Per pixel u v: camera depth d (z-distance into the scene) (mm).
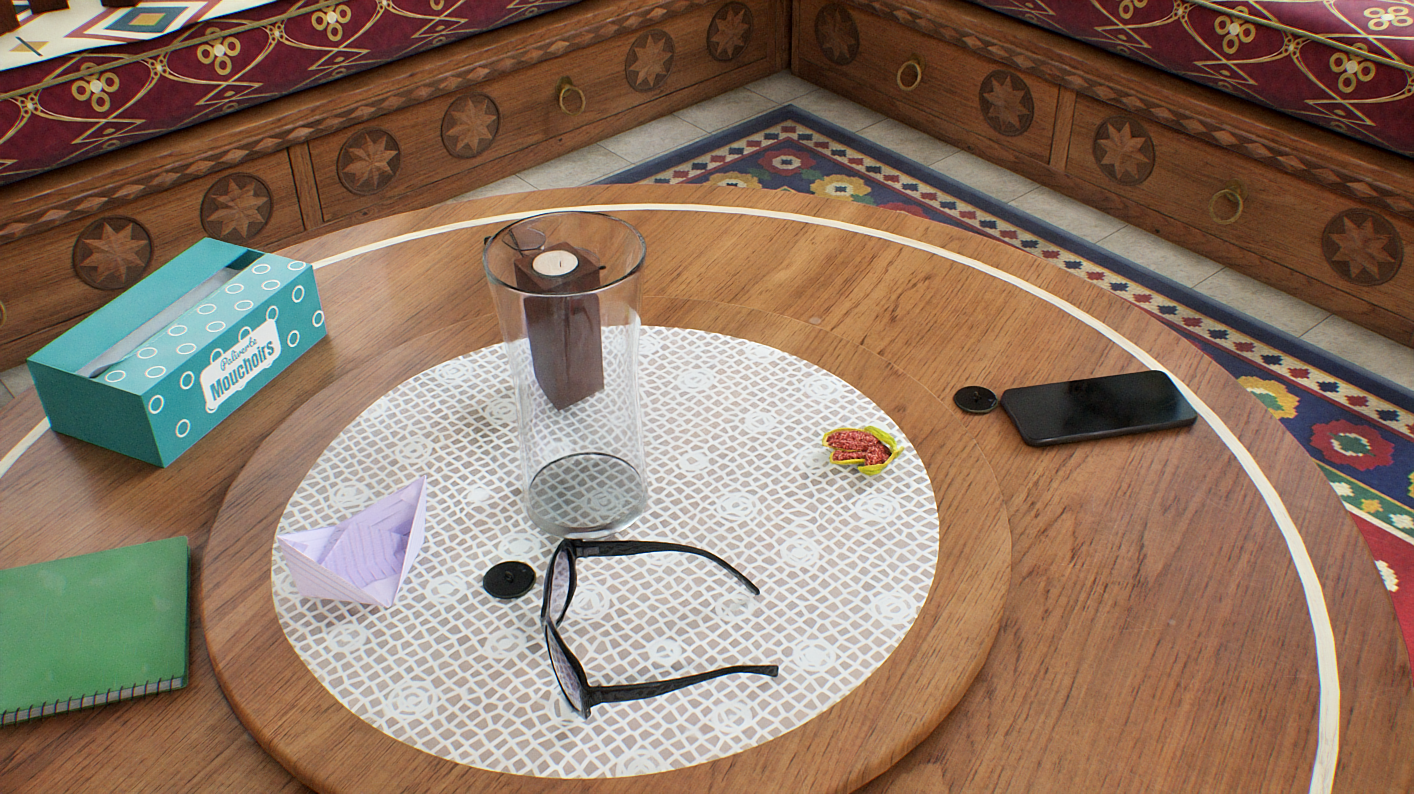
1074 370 1247
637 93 2880
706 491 1078
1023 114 2653
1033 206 2625
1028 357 1264
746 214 1481
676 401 1170
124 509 1120
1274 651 977
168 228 2332
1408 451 2023
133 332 1224
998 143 2735
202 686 969
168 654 978
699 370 1205
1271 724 926
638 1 2748
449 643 956
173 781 905
